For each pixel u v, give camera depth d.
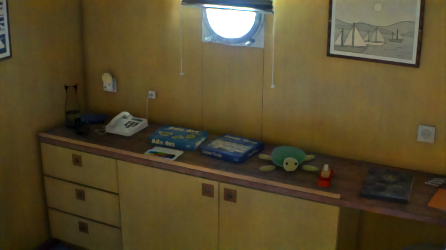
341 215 2.784
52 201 3.525
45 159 3.444
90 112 3.794
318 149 3.199
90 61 3.686
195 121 3.482
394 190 2.726
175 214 3.140
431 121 2.887
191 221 3.108
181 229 3.153
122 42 3.540
